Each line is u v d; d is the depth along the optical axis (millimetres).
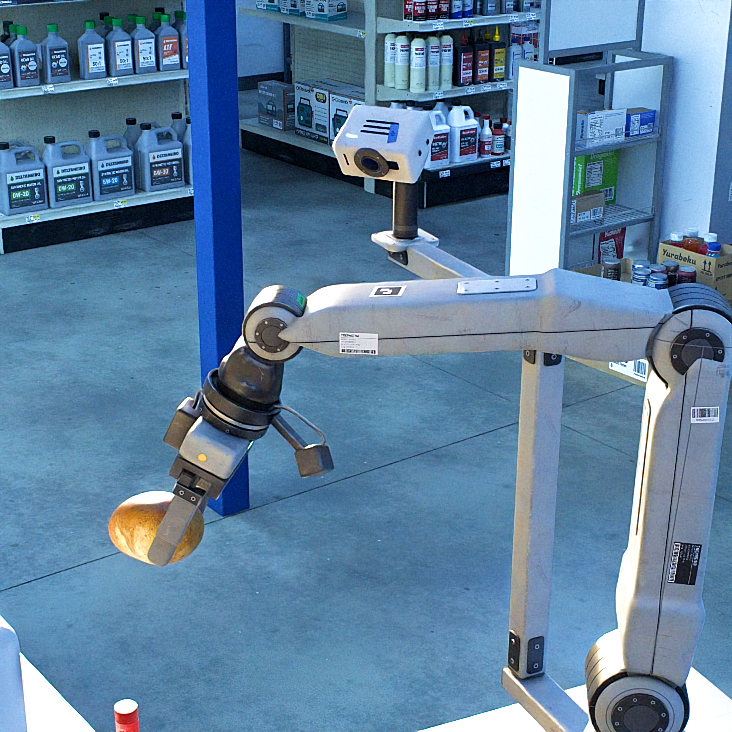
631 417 4491
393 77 6892
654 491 1147
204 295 3646
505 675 1521
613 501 3937
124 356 4984
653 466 1140
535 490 1417
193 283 5770
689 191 5149
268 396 1170
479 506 3905
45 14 6395
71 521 3813
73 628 3309
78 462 4162
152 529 1216
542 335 1114
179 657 3196
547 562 1457
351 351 1138
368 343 1134
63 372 4838
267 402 1175
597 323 1104
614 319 1102
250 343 1153
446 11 6713
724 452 4245
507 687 1521
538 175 4987
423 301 1122
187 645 3243
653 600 1182
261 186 7298
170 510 1183
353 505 3908
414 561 3614
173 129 6692
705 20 4922
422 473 4101
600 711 1230
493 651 3224
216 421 1178
